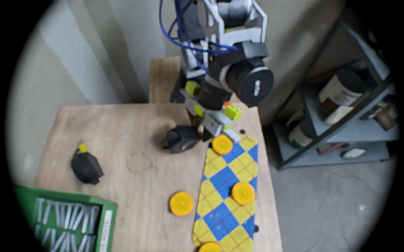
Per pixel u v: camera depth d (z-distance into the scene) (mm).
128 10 631
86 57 638
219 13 236
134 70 915
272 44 789
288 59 867
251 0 243
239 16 251
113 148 443
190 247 344
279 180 1283
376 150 1278
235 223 365
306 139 1125
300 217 1159
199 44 460
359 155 1257
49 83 457
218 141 439
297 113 1222
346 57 833
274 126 1366
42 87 430
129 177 409
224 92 330
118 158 431
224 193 394
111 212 338
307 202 1207
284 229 1123
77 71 588
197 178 412
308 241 1082
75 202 373
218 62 258
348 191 1240
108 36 725
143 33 726
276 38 759
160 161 430
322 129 868
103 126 473
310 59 862
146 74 945
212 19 245
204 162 431
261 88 257
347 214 1158
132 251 336
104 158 430
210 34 257
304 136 1121
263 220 371
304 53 829
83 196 285
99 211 354
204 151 445
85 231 342
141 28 705
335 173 1310
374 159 1240
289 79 999
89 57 658
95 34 688
